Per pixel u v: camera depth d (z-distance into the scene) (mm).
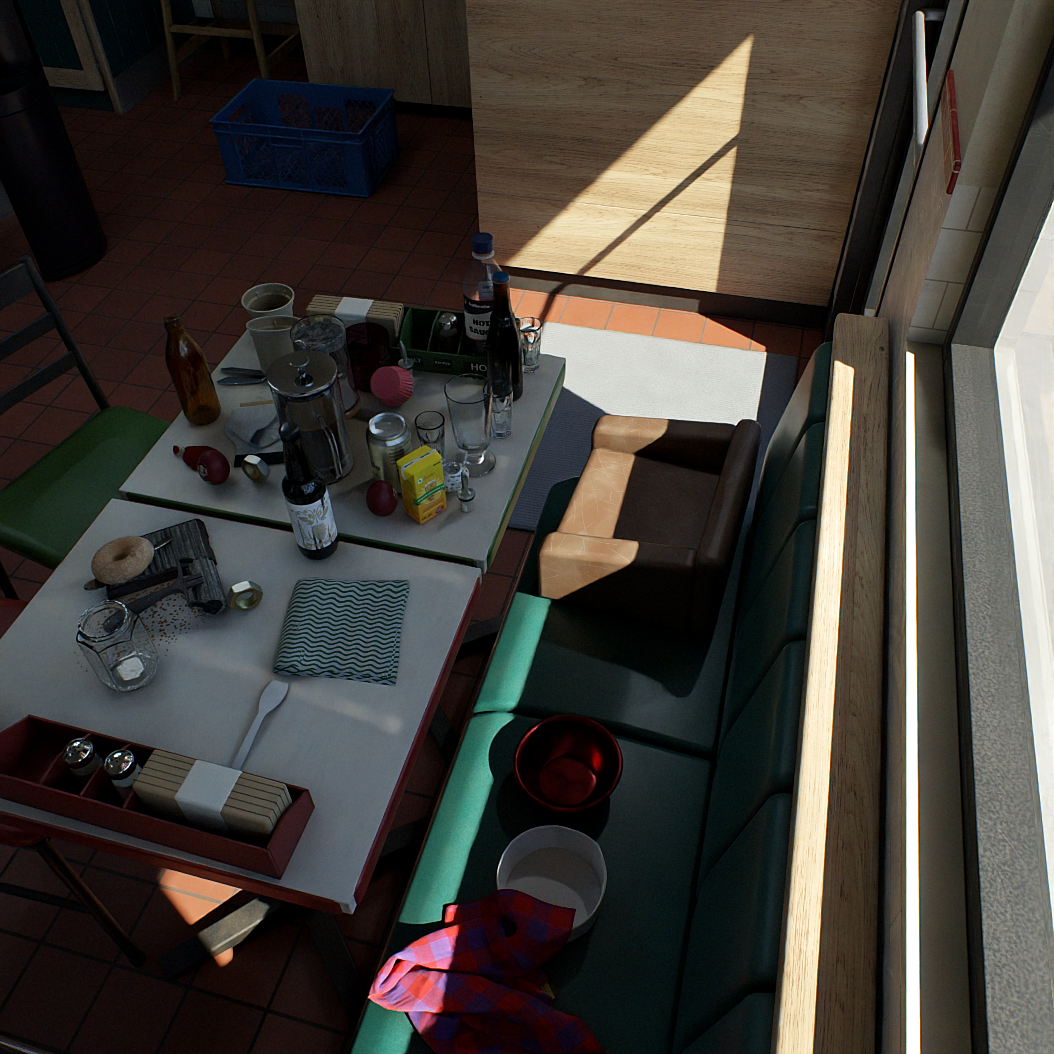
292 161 3899
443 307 3166
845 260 2671
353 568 1388
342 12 3906
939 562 1088
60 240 3246
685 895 1350
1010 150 1164
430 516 1448
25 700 1244
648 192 2834
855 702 1040
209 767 1069
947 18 2106
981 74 1170
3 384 2932
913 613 1039
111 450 1970
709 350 2960
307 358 1389
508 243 3082
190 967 1707
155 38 4372
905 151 2392
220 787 1052
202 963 1722
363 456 1554
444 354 1667
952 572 1077
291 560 1402
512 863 1356
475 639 2169
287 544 1424
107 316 3172
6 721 1223
